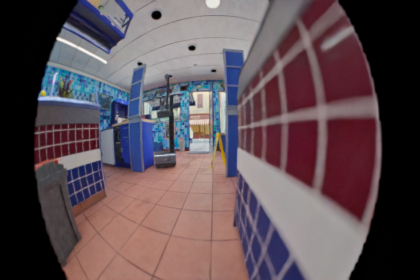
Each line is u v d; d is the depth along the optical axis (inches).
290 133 6.07
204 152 155.35
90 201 19.40
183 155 135.72
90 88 58.16
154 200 37.78
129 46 57.59
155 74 122.84
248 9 39.08
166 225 26.17
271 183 8.90
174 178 62.16
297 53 3.69
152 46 71.12
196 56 100.37
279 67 6.27
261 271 7.11
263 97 10.29
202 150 177.28
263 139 11.03
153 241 19.63
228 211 33.41
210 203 38.62
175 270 13.83
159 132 172.51
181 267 14.75
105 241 12.18
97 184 25.20
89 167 21.43
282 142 7.22
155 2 29.80
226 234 23.91
